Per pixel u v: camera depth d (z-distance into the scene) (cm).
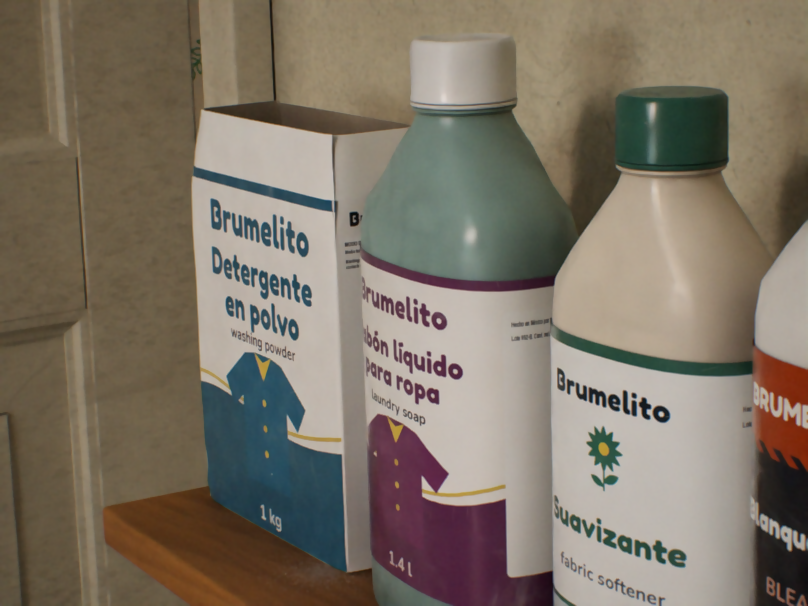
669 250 69.9
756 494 64.8
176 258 127.9
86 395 126.1
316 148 91.0
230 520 102.6
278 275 95.3
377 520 87.8
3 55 119.6
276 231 94.8
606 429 72.4
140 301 127.0
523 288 79.1
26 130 121.5
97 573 128.9
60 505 127.2
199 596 95.2
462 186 80.0
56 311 123.9
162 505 105.3
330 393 92.7
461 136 81.0
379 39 106.6
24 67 120.6
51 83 121.6
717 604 70.9
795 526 62.7
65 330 125.0
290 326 95.0
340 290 91.0
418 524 83.9
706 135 70.2
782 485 63.0
